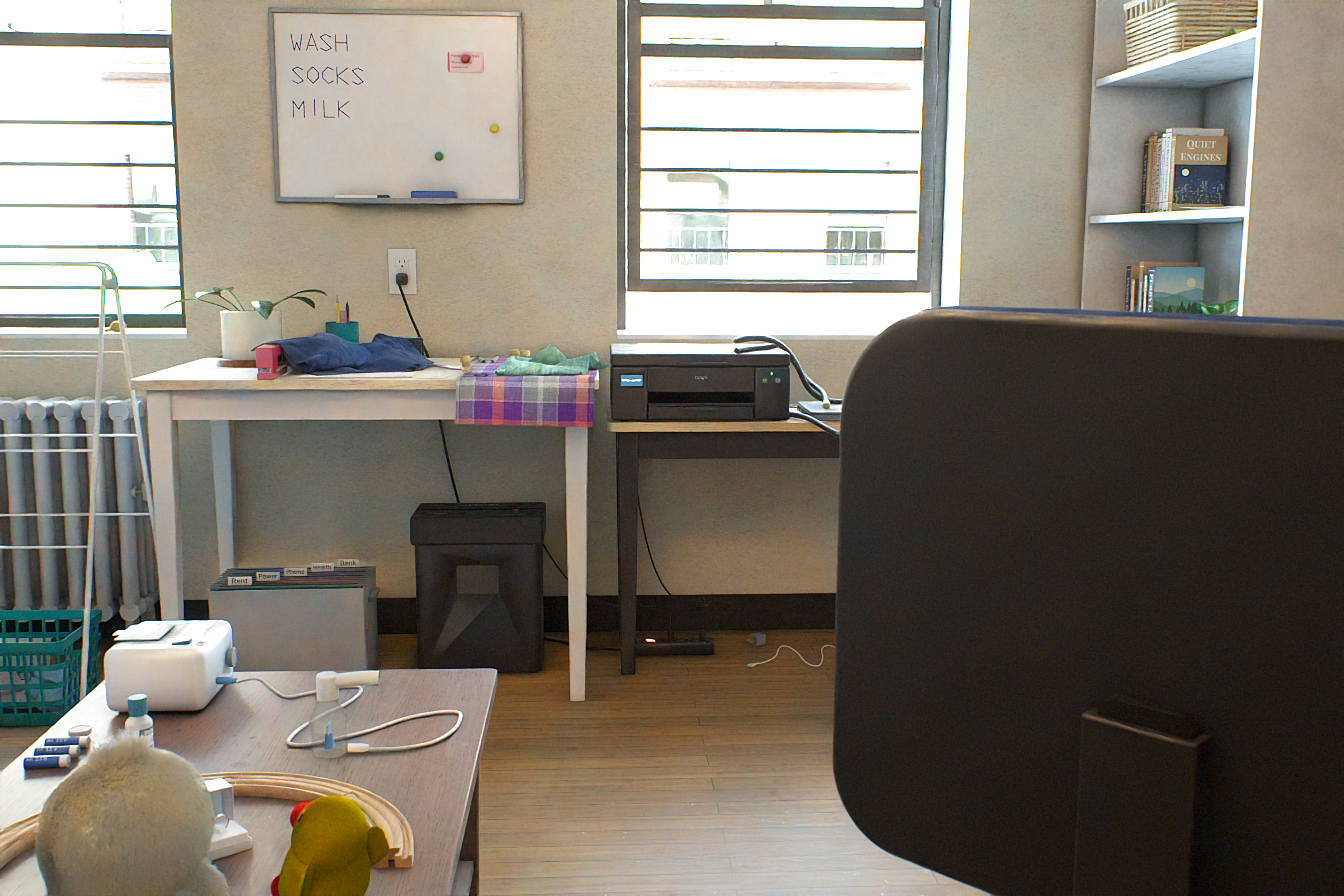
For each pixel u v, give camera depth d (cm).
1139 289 332.3
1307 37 255.8
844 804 84.0
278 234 337.6
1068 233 350.2
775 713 296.0
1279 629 63.6
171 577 293.2
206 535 347.5
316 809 120.6
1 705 284.0
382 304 341.7
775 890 214.8
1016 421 72.6
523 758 269.3
